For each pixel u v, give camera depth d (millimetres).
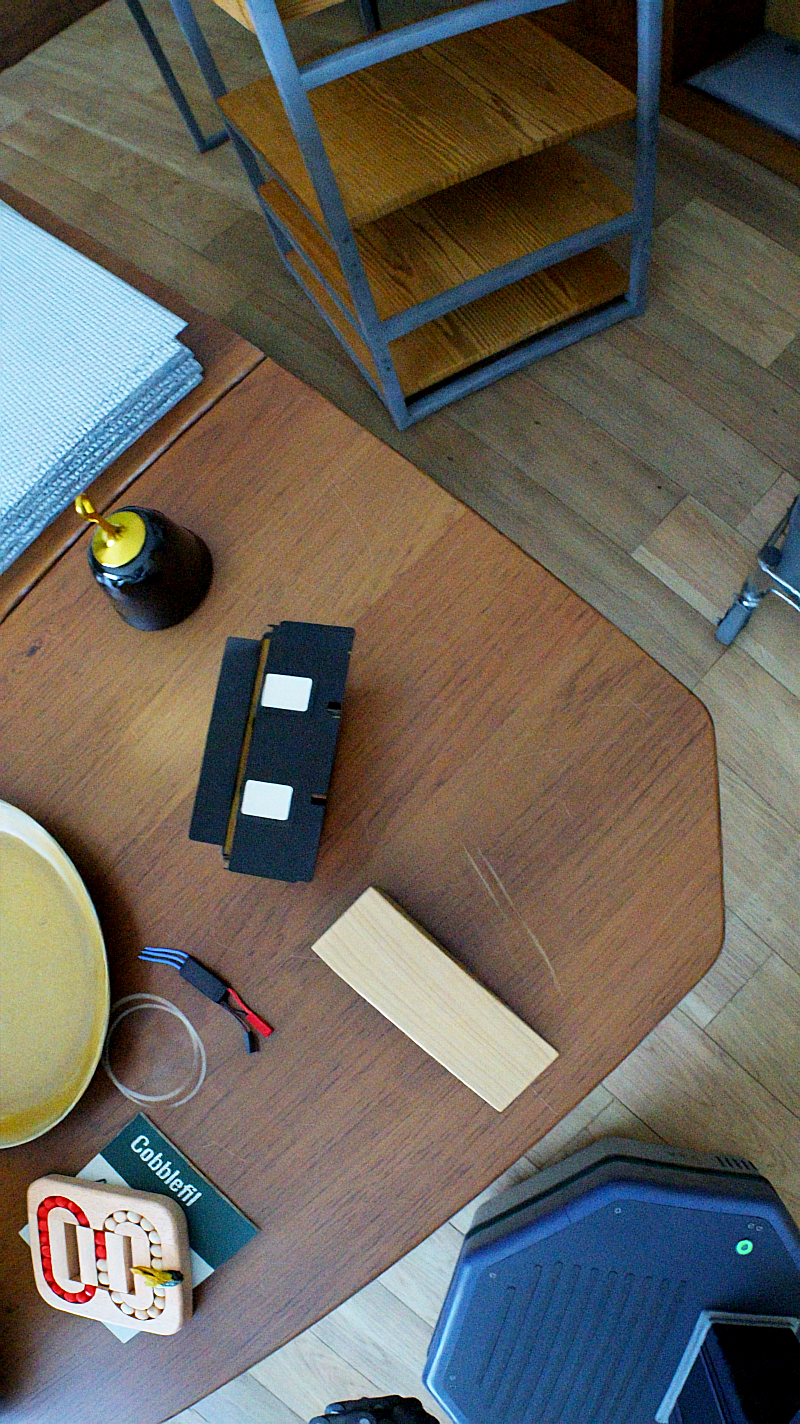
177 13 929
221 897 515
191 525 582
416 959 463
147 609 542
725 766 1211
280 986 497
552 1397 800
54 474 571
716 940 463
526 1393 806
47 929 521
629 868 482
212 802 465
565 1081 457
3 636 587
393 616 541
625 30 1377
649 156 1048
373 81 1062
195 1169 473
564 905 483
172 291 645
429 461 1408
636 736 499
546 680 516
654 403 1371
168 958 511
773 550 1041
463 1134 458
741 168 1483
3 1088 499
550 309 1375
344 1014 487
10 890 532
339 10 1842
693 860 477
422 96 1035
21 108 1972
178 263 1632
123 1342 445
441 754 516
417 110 1027
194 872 522
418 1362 1050
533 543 1343
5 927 526
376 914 467
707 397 1359
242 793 463
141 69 1907
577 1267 846
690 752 492
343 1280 444
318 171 861
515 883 490
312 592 554
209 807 464
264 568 564
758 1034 1107
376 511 561
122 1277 441
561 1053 462
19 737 565
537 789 501
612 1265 841
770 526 1287
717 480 1320
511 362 1403
